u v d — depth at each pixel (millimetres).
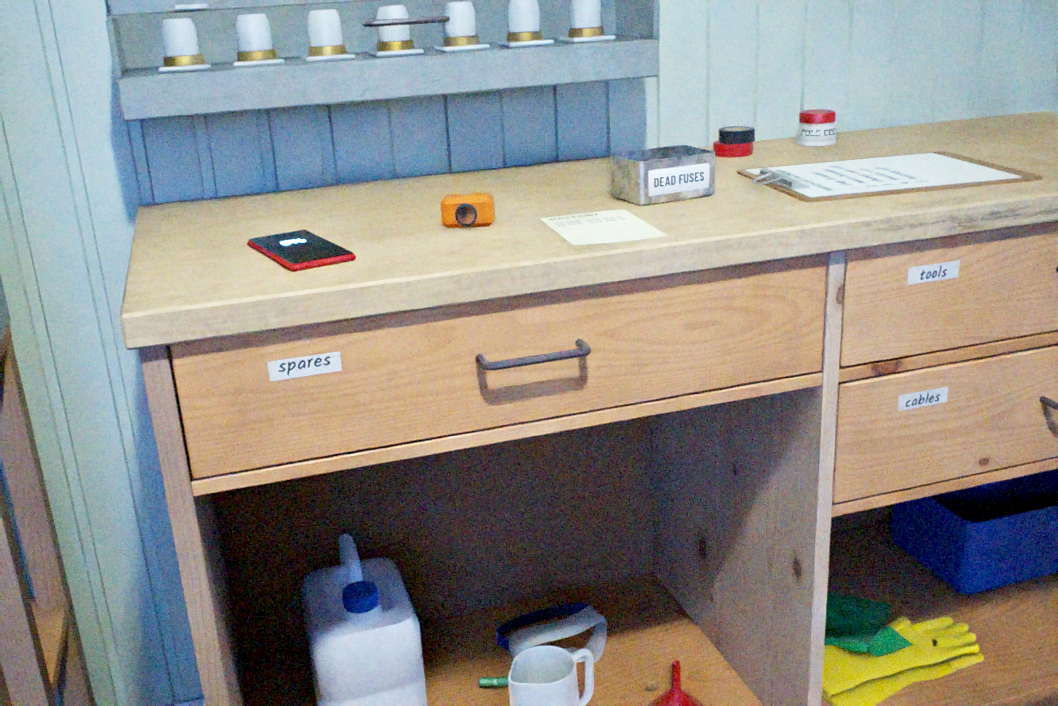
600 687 1586
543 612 1753
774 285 1177
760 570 1471
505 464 1722
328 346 1043
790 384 1228
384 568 1531
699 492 1632
